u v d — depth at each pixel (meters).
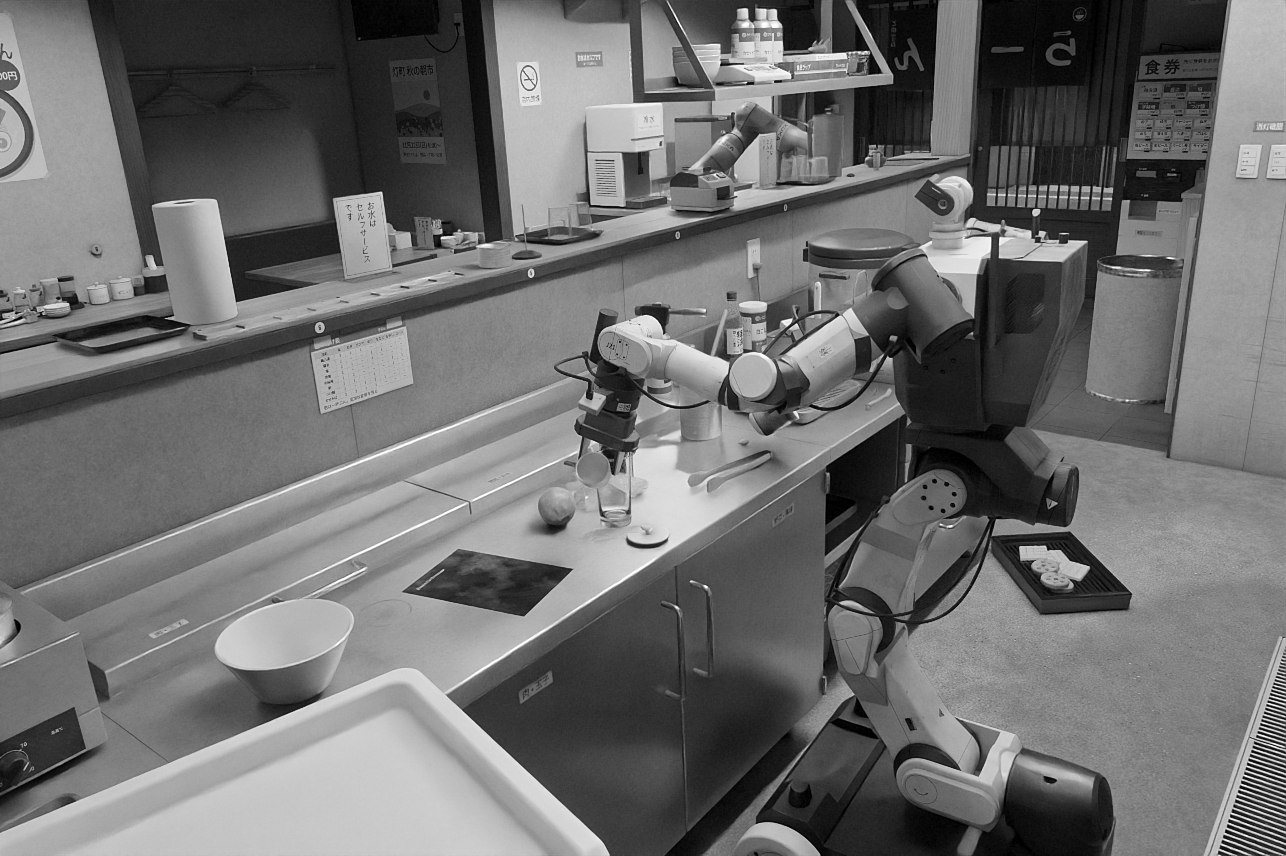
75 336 1.879
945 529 3.084
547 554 1.886
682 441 2.420
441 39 5.675
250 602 1.666
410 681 1.096
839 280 3.119
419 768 1.010
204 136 5.614
